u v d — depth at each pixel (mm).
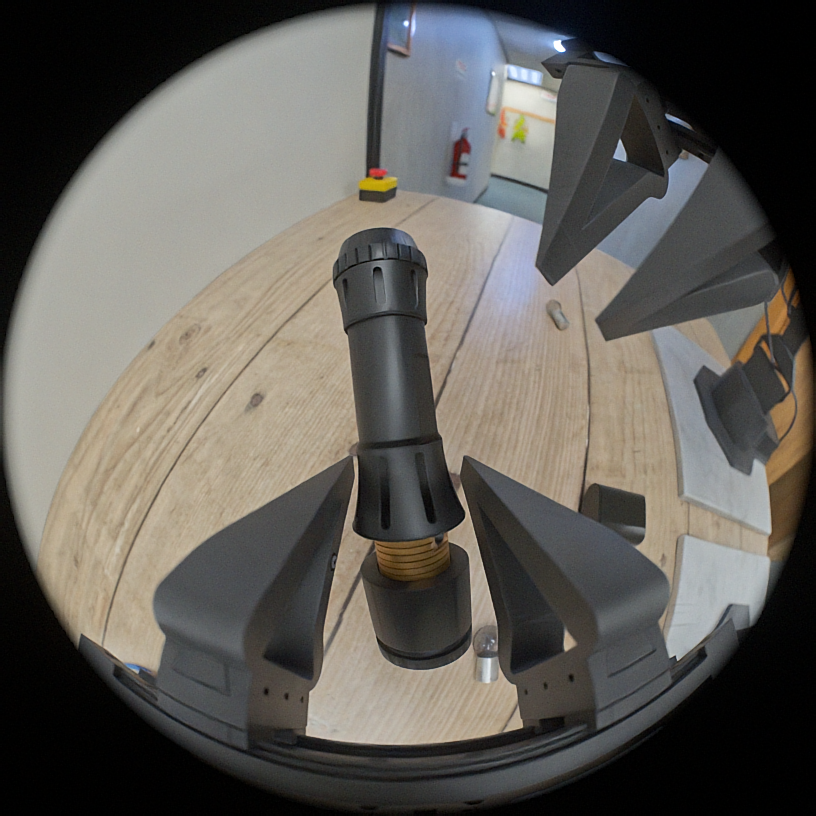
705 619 120
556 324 351
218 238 342
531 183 4253
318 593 66
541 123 3082
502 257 444
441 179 1446
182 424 235
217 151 236
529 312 359
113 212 147
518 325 340
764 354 173
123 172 122
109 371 241
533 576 52
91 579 122
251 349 293
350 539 197
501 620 65
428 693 134
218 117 188
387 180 543
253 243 419
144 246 223
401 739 108
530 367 302
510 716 118
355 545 195
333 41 193
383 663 147
